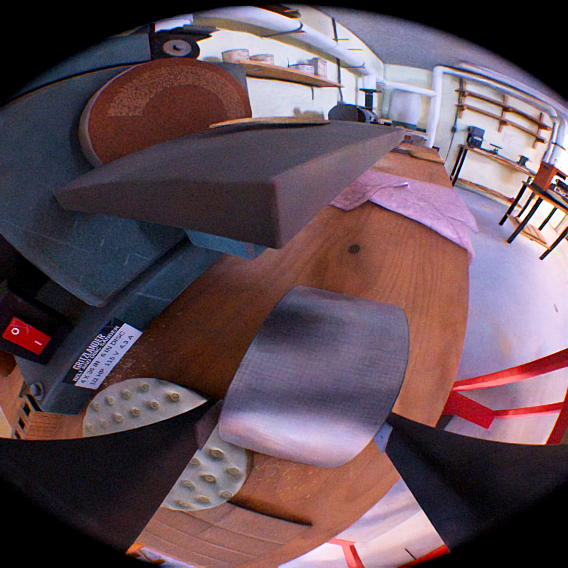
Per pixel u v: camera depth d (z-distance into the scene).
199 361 0.172
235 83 0.091
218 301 0.211
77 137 0.057
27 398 0.096
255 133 0.058
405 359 0.061
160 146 0.071
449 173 2.133
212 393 0.153
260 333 0.070
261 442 0.059
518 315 0.950
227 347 0.180
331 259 0.240
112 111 0.052
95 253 0.122
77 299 0.162
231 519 0.067
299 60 0.365
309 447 0.054
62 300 0.163
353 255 0.243
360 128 0.075
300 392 0.058
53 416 0.110
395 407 0.137
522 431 0.474
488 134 1.213
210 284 0.226
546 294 1.019
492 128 1.084
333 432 0.053
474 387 0.480
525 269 1.197
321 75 0.441
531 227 1.278
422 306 0.194
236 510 0.076
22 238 0.067
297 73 0.340
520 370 0.315
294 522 0.066
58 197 0.060
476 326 0.949
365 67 0.523
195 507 0.062
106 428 0.102
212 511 0.073
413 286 0.211
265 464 0.113
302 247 0.255
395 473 0.096
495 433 0.535
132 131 0.075
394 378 0.057
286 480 0.102
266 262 0.242
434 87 0.794
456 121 1.312
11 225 0.056
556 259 1.277
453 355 0.159
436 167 0.526
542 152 0.850
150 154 0.054
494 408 0.634
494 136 1.182
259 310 0.202
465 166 1.886
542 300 0.991
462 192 2.111
